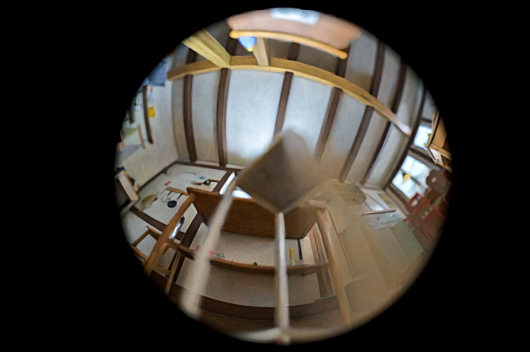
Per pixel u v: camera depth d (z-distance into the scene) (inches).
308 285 25.50
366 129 67.53
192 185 55.43
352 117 67.64
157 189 41.37
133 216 20.05
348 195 2.17
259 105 63.34
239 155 84.00
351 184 2.28
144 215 24.91
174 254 21.33
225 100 56.00
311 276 28.64
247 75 50.01
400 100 47.11
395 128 68.16
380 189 106.15
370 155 86.90
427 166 46.96
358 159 89.48
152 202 33.03
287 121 70.88
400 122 58.01
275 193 24.17
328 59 42.99
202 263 7.22
